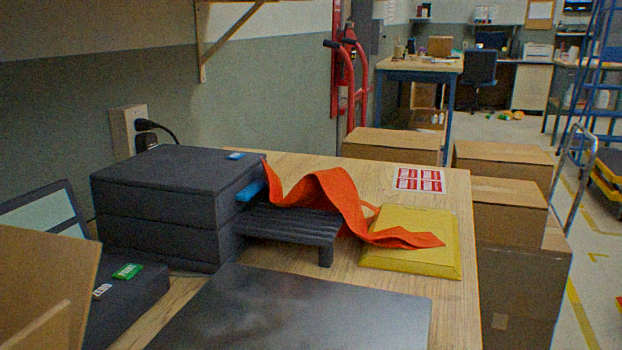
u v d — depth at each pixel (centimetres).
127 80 96.5
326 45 203.1
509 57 633.6
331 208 84.9
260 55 161.0
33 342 20.2
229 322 52.8
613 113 396.0
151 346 48.8
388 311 54.9
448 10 668.6
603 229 288.9
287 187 107.5
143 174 70.4
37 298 27.6
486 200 132.9
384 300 57.0
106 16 88.8
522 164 154.2
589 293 221.4
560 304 136.5
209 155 80.2
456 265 71.5
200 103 125.7
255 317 53.7
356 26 353.4
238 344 49.2
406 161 164.9
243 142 155.3
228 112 142.3
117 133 92.9
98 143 90.4
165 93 109.8
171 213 67.9
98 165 91.1
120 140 93.3
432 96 650.0
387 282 69.1
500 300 141.7
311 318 53.5
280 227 70.6
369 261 73.2
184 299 64.7
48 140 78.9
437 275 70.2
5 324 28.0
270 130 177.9
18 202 56.1
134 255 73.2
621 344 186.8
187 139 121.4
